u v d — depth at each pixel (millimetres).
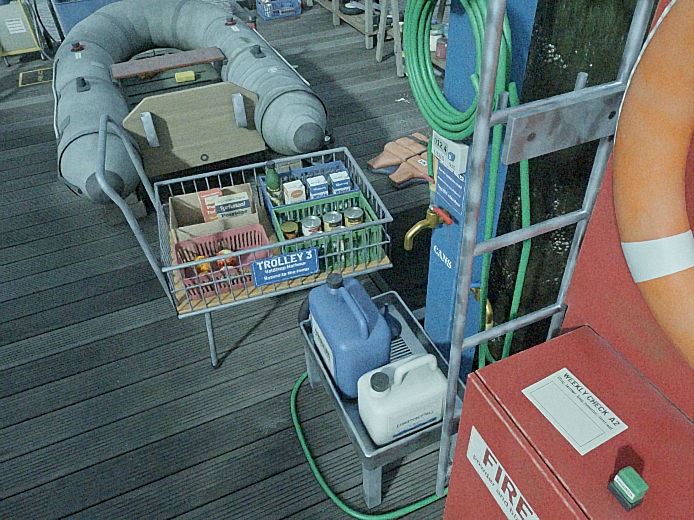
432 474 1772
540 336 1878
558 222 1039
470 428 1117
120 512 1718
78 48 3194
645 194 768
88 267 2654
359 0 5530
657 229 773
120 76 2984
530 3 1076
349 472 1789
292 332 2274
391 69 4443
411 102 3945
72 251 2758
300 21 5523
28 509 1737
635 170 766
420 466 1795
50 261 2703
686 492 860
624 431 945
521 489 984
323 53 4791
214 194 2137
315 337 1772
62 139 2442
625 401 991
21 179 3329
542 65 1346
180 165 2752
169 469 1823
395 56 4664
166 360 2184
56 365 2188
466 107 1213
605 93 843
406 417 1496
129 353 2221
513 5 1063
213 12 3658
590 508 846
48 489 1786
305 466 1811
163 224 2108
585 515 842
